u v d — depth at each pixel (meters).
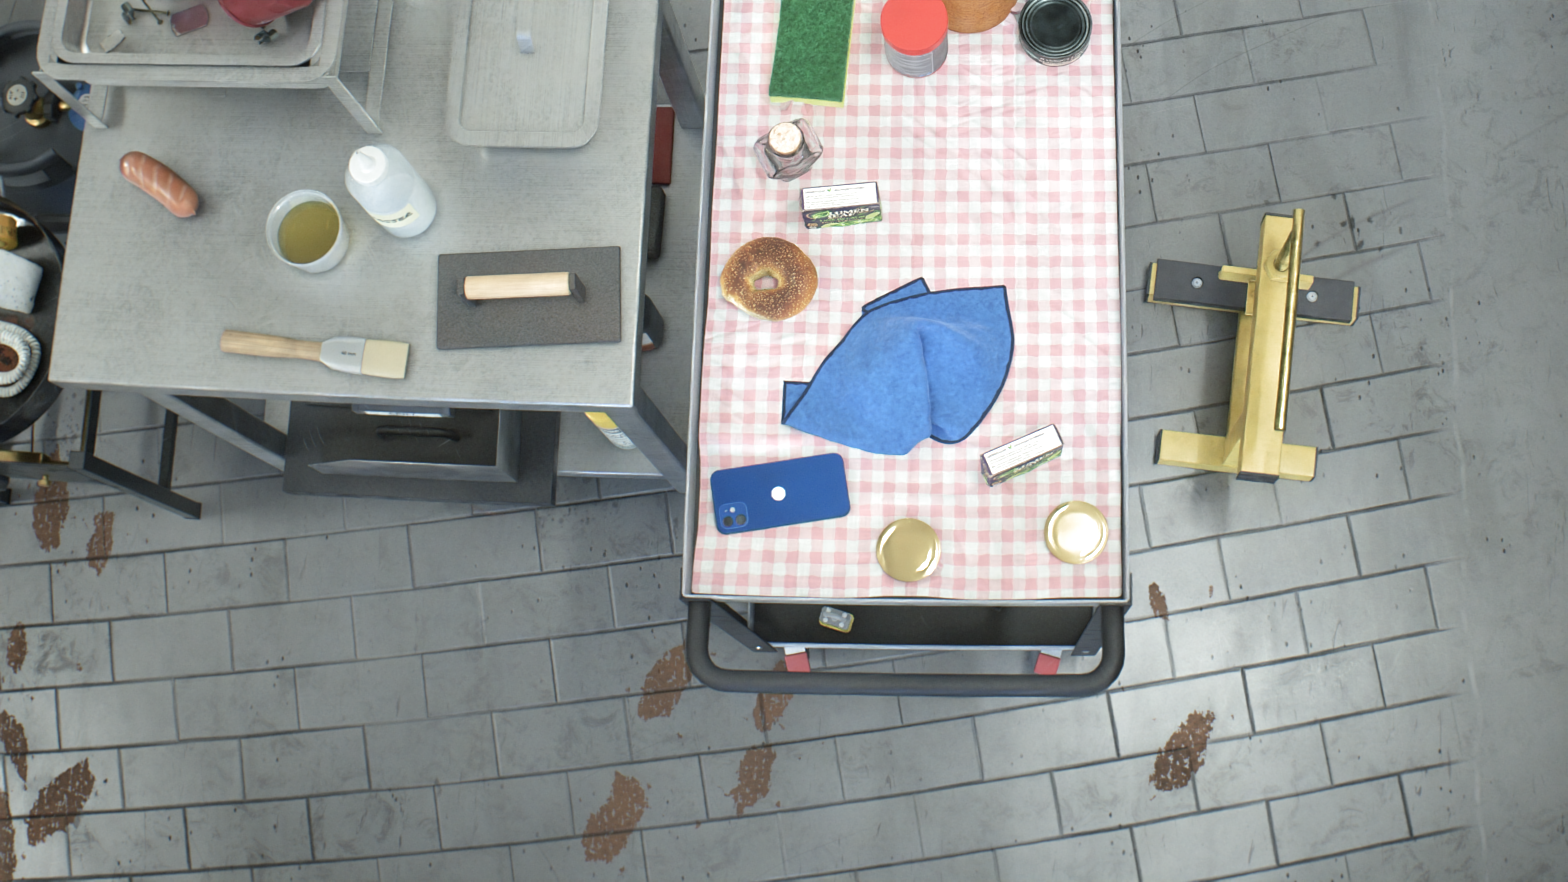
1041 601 2.076
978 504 2.150
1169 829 2.766
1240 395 2.980
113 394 3.015
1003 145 2.308
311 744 2.809
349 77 2.314
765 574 2.121
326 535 2.933
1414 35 3.240
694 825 2.771
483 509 2.951
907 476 2.162
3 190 2.593
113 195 2.257
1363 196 3.135
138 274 2.220
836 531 2.139
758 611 2.701
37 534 2.925
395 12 2.345
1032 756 2.809
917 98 2.331
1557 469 2.962
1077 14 2.338
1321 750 2.807
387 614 2.887
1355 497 2.952
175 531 2.931
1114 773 2.798
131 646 2.860
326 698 2.836
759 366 2.210
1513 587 2.894
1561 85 3.204
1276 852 2.750
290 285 2.216
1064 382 2.202
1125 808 2.779
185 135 2.286
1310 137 3.175
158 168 2.236
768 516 2.137
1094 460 2.168
